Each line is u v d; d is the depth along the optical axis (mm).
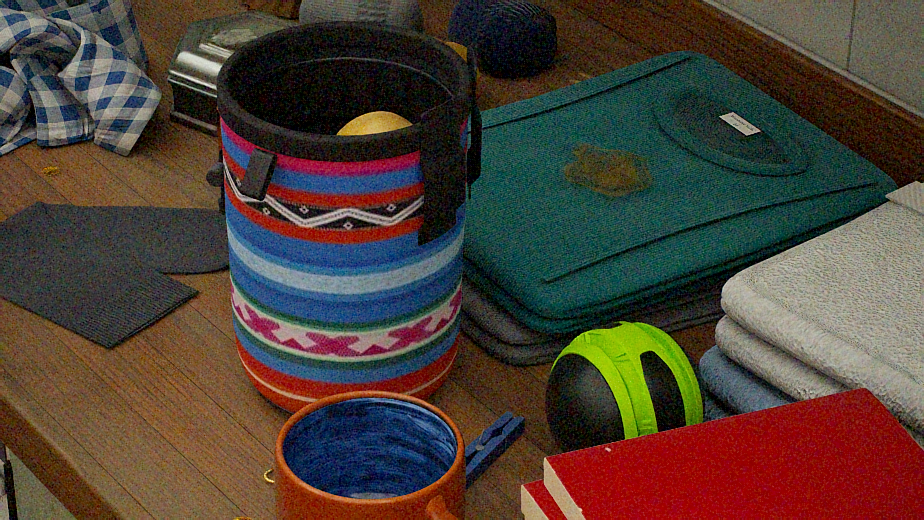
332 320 1277
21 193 1550
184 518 1262
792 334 1254
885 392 1211
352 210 1238
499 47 1675
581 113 1547
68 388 1362
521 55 1680
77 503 1309
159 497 1277
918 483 1113
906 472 1120
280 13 1774
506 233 1416
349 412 1237
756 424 1150
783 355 1272
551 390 1270
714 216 1432
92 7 1618
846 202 1457
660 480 1112
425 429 1233
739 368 1306
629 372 1248
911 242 1321
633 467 1119
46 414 1340
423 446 1241
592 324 1374
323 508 1162
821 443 1139
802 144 1517
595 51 1739
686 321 1425
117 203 1541
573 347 1269
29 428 1334
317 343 1287
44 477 1339
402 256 1264
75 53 1619
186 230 1507
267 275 1278
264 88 1320
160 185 1562
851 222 1345
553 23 1706
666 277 1384
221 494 1280
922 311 1259
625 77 1592
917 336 1238
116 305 1431
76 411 1343
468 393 1365
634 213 1437
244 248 1284
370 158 1220
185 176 1572
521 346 1385
